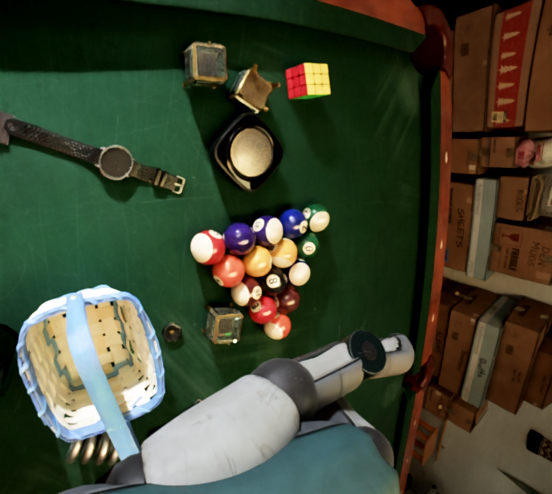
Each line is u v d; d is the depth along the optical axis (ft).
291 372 0.276
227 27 1.478
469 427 6.850
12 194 1.110
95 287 1.337
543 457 6.469
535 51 4.050
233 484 0.174
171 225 1.563
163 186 1.467
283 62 1.721
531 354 5.060
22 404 1.277
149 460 0.183
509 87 4.441
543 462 6.553
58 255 1.266
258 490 0.173
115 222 1.393
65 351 1.324
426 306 3.197
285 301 1.919
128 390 1.359
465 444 8.275
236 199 1.752
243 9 1.373
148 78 1.326
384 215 2.596
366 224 2.475
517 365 5.319
